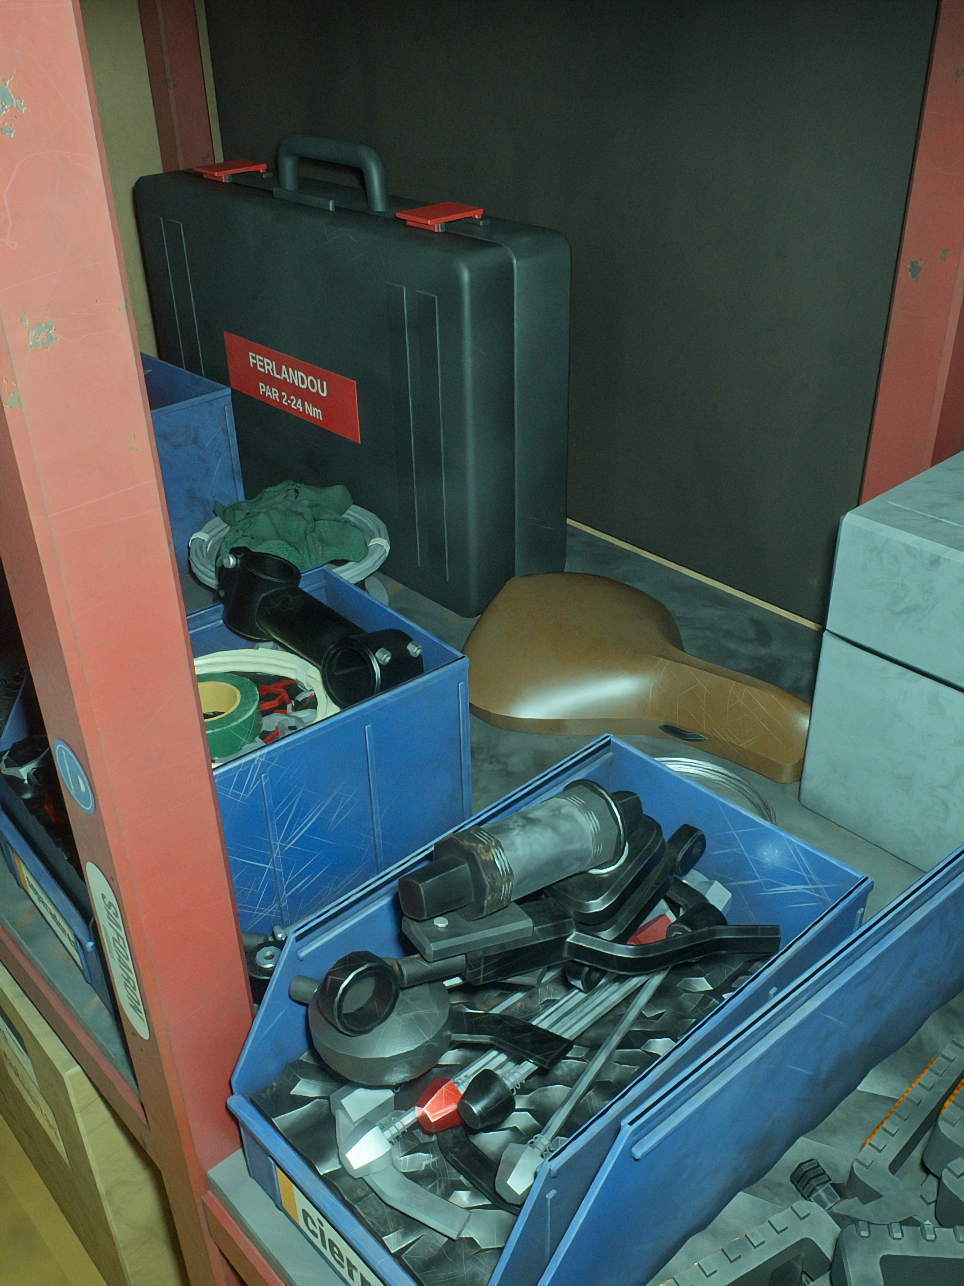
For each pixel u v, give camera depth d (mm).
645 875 498
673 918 536
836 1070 481
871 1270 349
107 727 406
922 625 624
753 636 914
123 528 381
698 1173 427
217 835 460
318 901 667
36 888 648
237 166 1047
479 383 841
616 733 809
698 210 869
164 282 1105
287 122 1199
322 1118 492
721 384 912
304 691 705
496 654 821
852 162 767
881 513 635
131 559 387
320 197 934
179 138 1277
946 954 515
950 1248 354
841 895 518
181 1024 487
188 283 1072
